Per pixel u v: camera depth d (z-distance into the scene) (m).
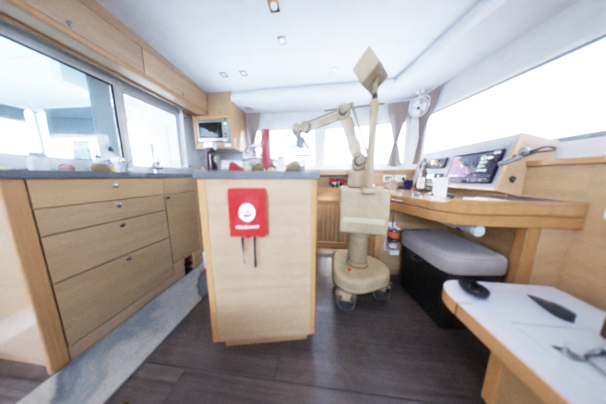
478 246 0.991
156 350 0.851
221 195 0.710
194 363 0.793
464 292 0.738
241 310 0.803
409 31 1.226
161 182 1.249
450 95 1.593
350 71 1.666
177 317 1.043
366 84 0.868
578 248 0.778
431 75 1.525
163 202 1.268
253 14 1.111
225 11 1.093
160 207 1.244
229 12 1.099
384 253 1.468
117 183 0.972
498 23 1.009
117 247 0.977
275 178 0.707
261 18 1.138
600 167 0.722
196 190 1.617
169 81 1.553
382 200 0.955
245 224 0.692
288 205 0.744
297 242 0.775
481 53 1.253
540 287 0.773
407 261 1.281
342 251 1.420
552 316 0.612
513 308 0.648
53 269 0.739
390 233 1.340
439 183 1.127
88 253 0.852
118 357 0.812
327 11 1.088
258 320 0.820
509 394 0.571
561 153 0.940
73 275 0.800
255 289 0.793
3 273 0.678
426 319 1.044
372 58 0.793
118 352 0.835
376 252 1.453
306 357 0.821
